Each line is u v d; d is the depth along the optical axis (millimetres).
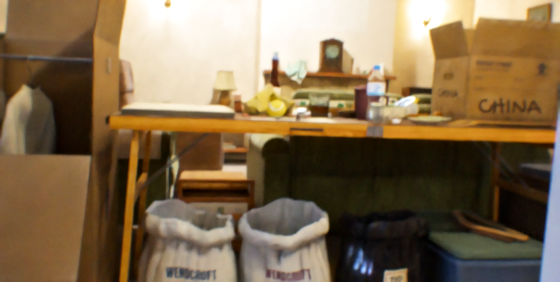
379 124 1717
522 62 1993
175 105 1969
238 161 5652
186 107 1840
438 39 2163
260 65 5283
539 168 2248
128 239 1648
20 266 1437
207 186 2629
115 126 1578
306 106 2052
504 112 2008
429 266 2063
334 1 5326
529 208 2258
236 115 1858
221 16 5450
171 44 5402
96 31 1584
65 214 1514
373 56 5467
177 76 5452
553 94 2029
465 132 1772
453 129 1763
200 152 3580
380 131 1719
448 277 1906
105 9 1653
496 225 2111
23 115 1718
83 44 2051
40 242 1472
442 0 5828
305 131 1678
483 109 1994
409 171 2445
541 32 1962
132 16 5304
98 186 1697
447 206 2498
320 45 5265
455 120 2050
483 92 1985
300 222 2051
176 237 1711
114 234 2069
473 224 2089
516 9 5114
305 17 5298
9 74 2020
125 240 1647
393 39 5480
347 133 1703
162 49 5393
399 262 1840
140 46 5354
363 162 2398
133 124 1586
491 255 1811
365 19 5403
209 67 5495
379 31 5444
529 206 2259
